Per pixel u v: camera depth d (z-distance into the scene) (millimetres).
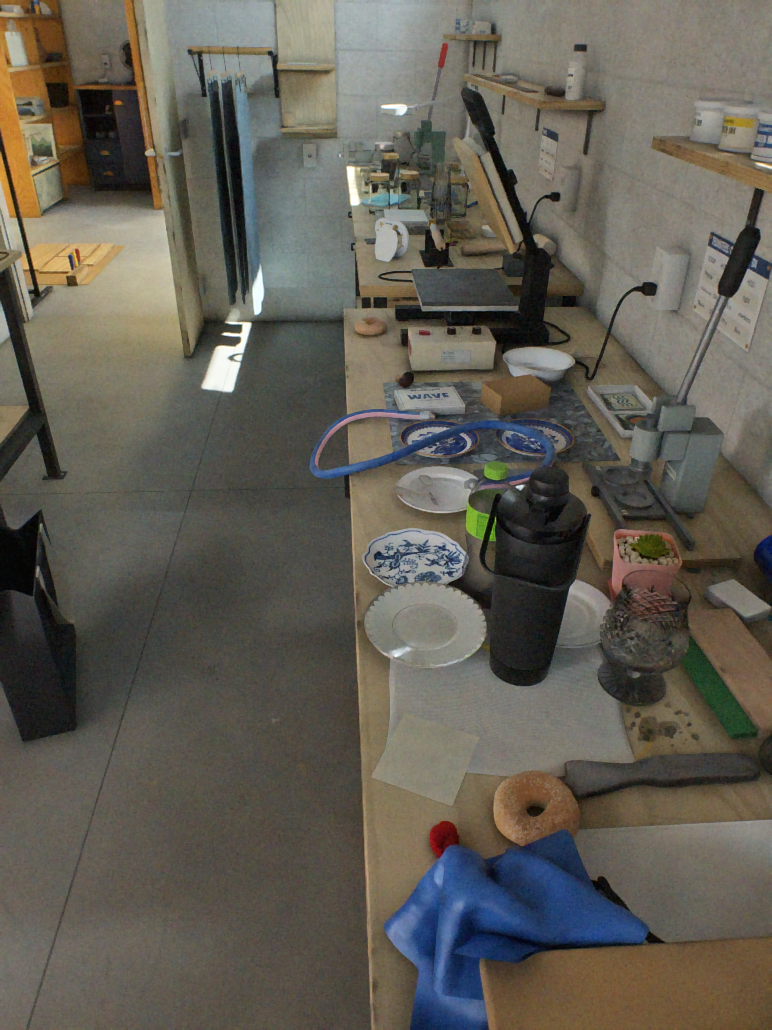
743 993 533
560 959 551
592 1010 523
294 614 2311
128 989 1404
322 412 3536
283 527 2715
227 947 1471
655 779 777
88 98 8012
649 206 1714
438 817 750
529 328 1890
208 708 1987
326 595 2391
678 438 1122
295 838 1671
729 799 772
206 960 1450
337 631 2249
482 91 3602
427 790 776
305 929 1502
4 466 2492
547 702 880
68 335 4372
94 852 1637
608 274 1985
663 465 1332
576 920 571
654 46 1667
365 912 1533
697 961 551
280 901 1550
